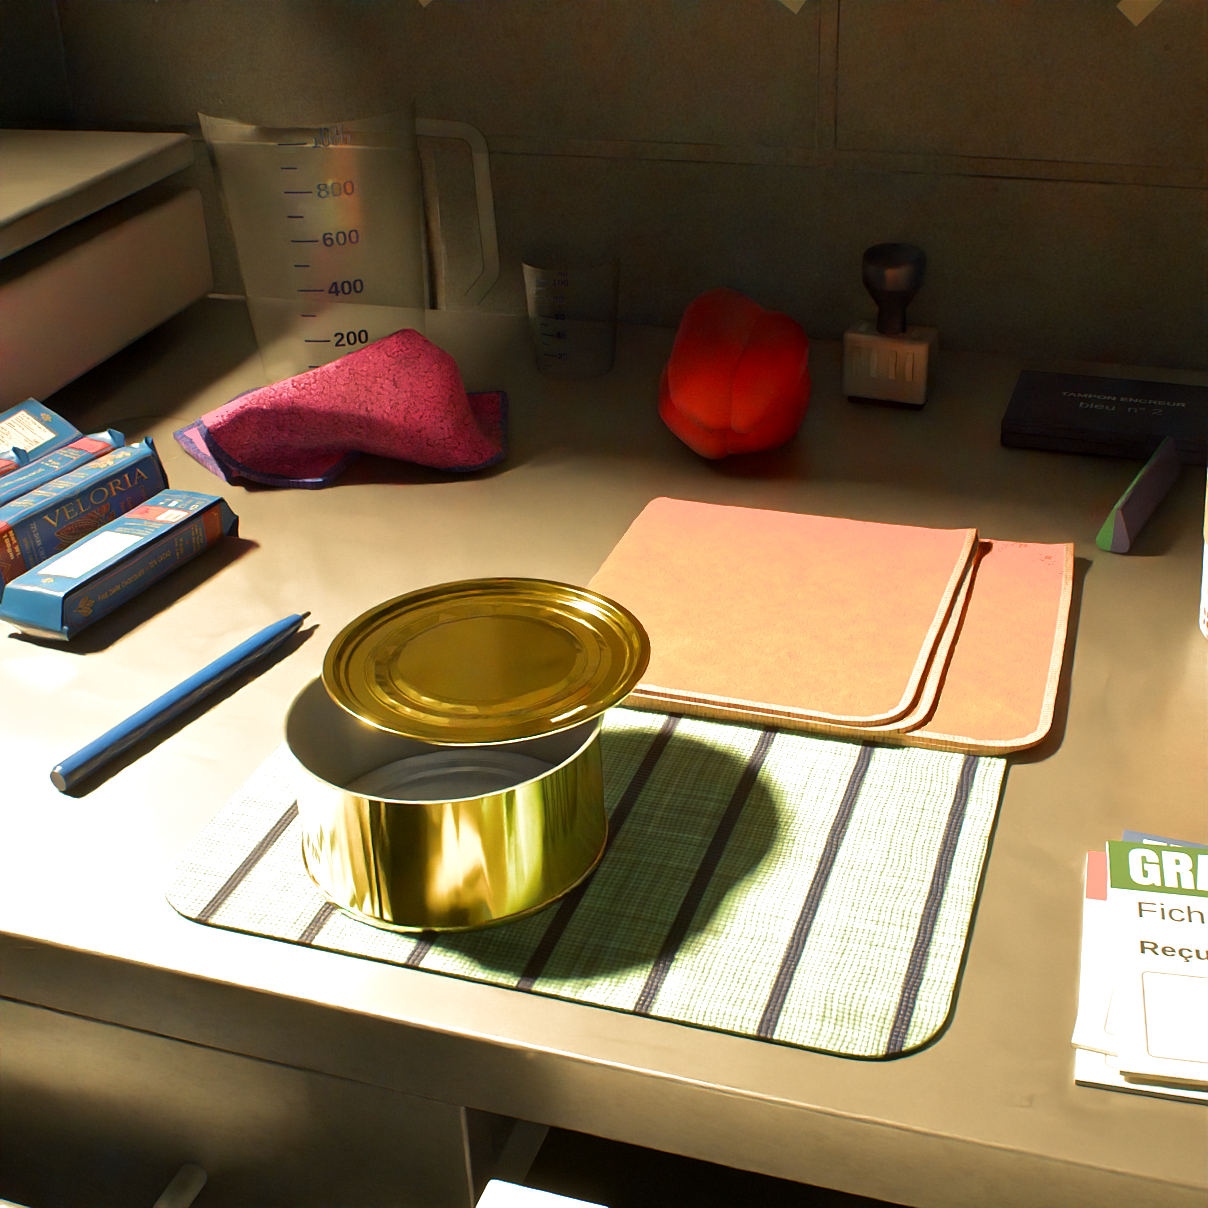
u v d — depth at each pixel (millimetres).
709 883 530
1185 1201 419
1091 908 511
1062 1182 430
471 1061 481
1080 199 914
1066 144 903
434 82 1005
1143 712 612
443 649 564
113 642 686
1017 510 767
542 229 1027
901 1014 474
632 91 968
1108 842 534
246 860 549
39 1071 559
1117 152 896
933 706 609
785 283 992
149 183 969
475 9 975
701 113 961
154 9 1042
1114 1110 441
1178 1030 457
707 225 991
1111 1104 443
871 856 540
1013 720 599
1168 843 535
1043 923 510
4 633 697
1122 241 917
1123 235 916
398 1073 493
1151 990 472
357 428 806
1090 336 948
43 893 540
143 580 716
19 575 711
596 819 535
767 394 787
